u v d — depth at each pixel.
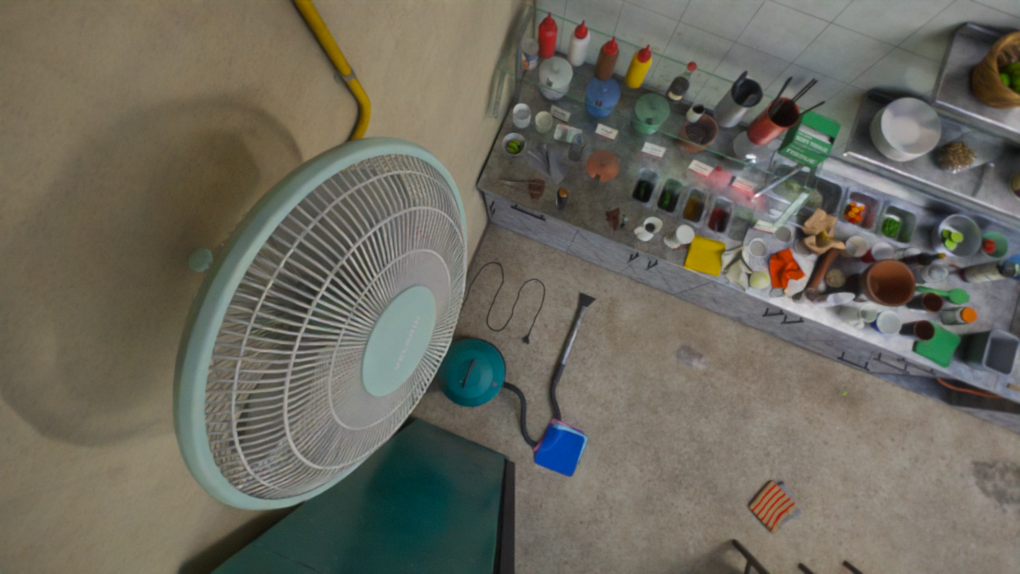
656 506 2.677
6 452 0.463
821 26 1.415
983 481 2.707
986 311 1.979
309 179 0.385
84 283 0.473
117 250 0.495
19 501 0.499
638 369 2.777
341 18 0.705
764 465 2.711
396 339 0.506
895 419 2.749
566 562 2.635
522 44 1.528
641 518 2.668
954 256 1.949
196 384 0.351
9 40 0.343
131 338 0.558
